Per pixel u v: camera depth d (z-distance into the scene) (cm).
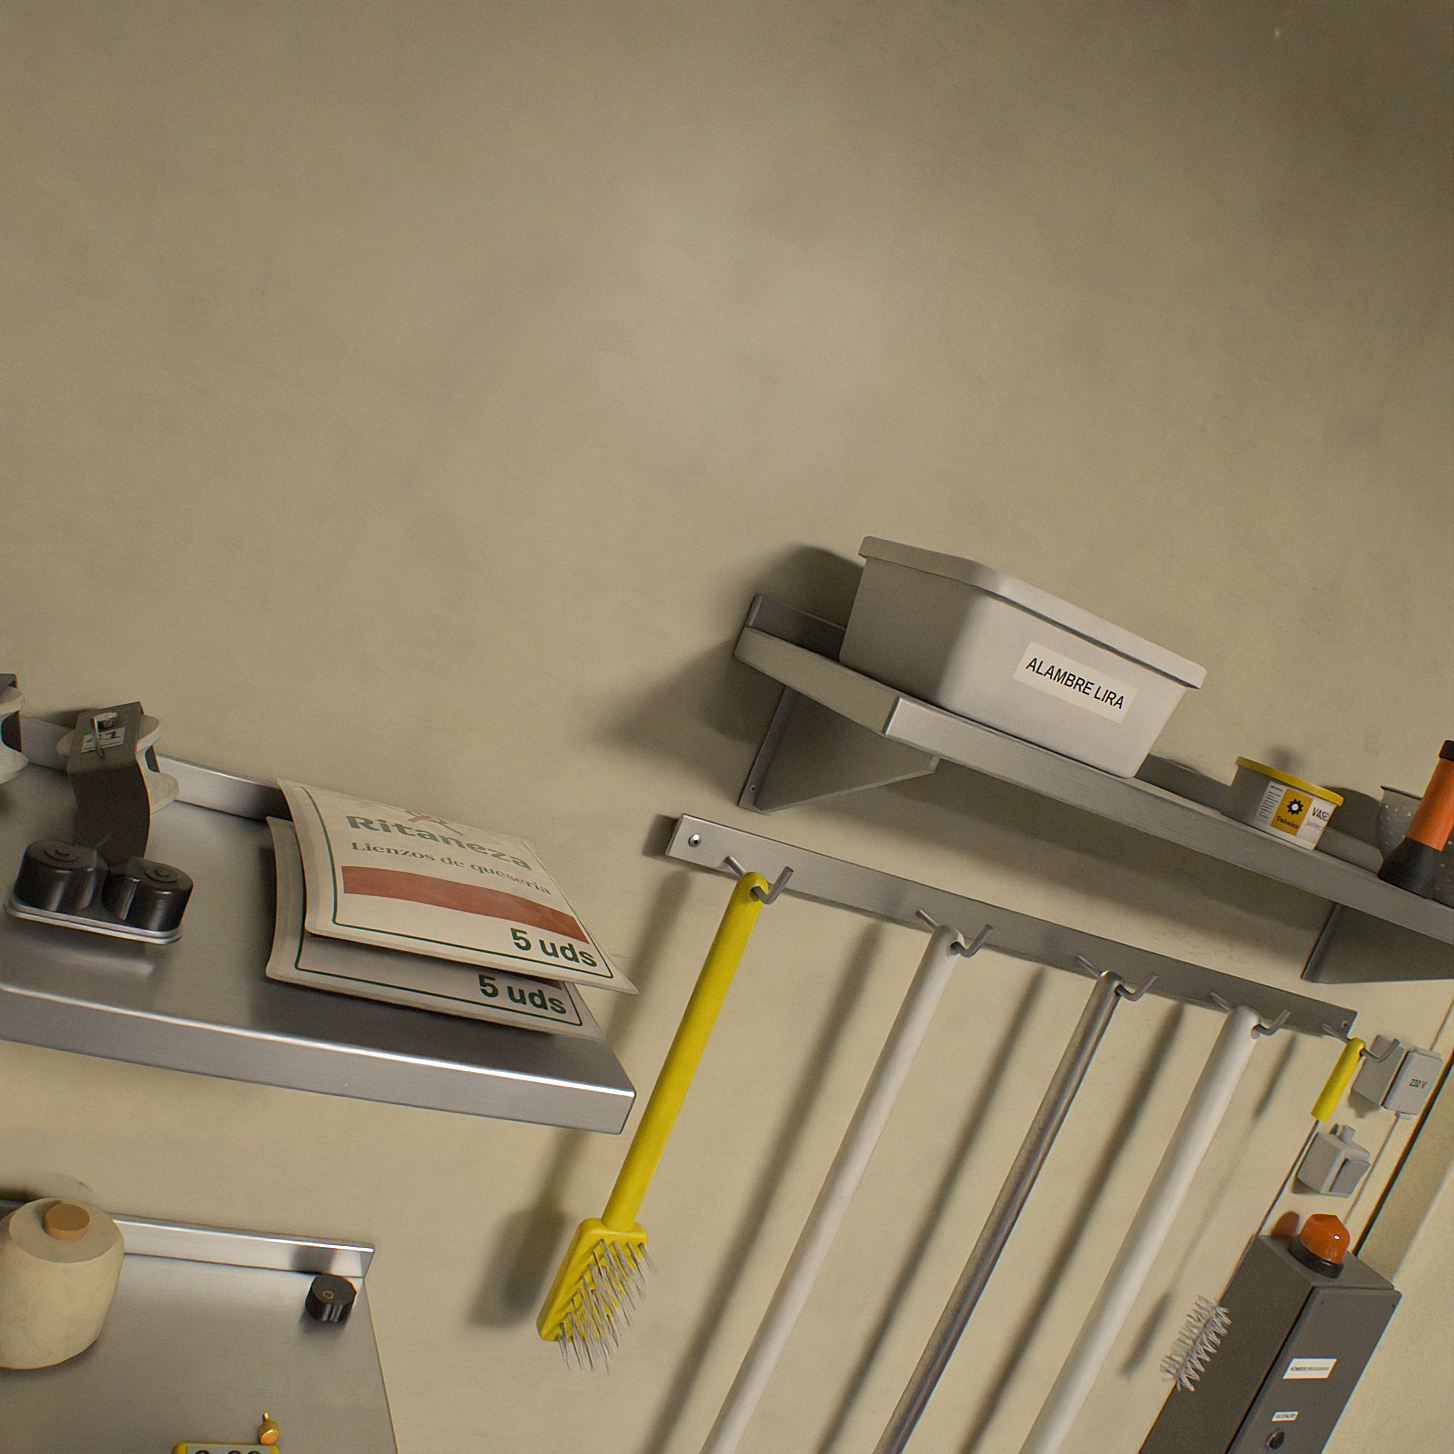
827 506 98.8
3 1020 51.7
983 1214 129.6
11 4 67.7
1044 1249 135.5
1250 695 125.4
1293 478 119.8
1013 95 95.9
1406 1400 167.2
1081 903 123.3
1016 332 101.9
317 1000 62.4
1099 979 116.2
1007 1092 126.1
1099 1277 141.2
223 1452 73.2
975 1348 135.3
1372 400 121.7
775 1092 113.1
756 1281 118.5
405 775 90.0
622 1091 66.5
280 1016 59.1
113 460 76.4
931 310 98.0
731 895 105.2
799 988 111.0
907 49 91.2
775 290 92.0
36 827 68.7
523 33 79.7
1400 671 134.7
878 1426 132.2
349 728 87.4
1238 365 113.0
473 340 83.8
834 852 108.6
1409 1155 160.5
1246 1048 124.8
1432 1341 165.7
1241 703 125.2
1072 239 101.8
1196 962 133.1
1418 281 120.3
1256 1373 145.4
